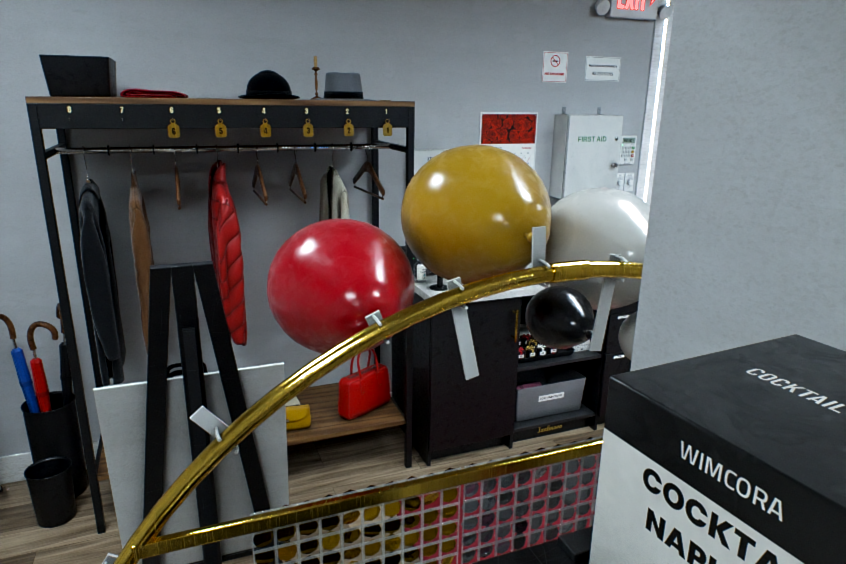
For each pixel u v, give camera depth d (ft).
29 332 8.241
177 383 4.481
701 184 1.621
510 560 1.043
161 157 9.145
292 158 9.851
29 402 8.944
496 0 10.377
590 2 11.027
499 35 10.566
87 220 7.429
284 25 9.271
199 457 2.431
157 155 9.118
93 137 8.751
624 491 0.904
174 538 2.455
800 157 1.357
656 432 0.833
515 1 10.505
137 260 7.761
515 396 10.352
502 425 10.420
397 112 8.405
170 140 9.127
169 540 2.448
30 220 8.745
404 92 10.228
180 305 4.205
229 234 8.119
